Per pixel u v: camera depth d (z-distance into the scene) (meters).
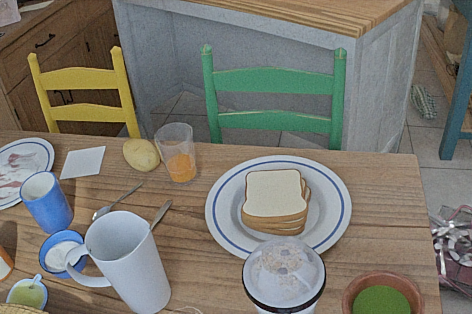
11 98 1.165
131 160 0.722
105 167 0.764
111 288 0.536
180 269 0.575
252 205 0.631
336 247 0.615
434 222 1.471
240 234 0.617
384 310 0.491
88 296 0.519
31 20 1.200
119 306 0.511
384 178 0.743
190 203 0.690
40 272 0.542
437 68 2.289
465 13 1.596
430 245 0.612
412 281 0.504
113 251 0.500
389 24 1.158
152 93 1.931
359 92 1.148
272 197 0.646
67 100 1.536
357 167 0.769
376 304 0.499
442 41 2.634
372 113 1.321
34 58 0.908
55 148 0.814
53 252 0.537
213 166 0.771
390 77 1.344
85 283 0.468
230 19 1.205
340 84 0.877
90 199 0.688
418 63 2.771
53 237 0.550
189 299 0.533
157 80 1.929
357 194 0.710
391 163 0.777
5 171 0.735
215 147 0.819
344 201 0.671
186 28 1.831
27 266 0.547
